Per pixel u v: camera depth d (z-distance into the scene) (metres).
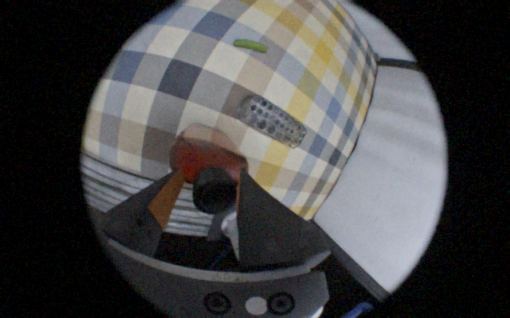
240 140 0.291
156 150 0.212
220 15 0.138
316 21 0.213
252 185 0.076
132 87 0.133
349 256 0.388
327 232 0.552
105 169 0.126
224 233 0.314
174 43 0.136
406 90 0.291
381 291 0.159
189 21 0.119
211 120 0.244
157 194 0.059
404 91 0.303
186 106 0.210
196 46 0.161
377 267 0.267
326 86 0.331
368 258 0.324
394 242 0.261
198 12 0.113
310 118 0.353
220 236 0.327
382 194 0.381
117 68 0.086
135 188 0.181
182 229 0.274
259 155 0.330
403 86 0.302
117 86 0.107
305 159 0.412
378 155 0.444
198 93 0.210
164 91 0.176
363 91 0.428
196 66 0.183
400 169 0.338
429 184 0.197
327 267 1.494
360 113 0.472
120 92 0.119
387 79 0.384
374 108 0.466
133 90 0.137
